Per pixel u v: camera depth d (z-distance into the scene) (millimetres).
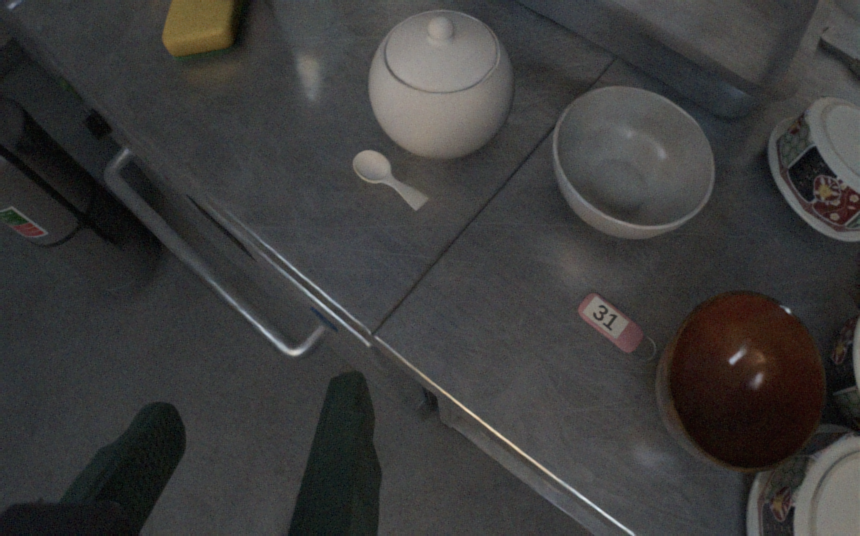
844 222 371
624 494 344
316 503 131
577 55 468
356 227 412
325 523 124
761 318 338
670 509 339
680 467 349
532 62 465
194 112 452
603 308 385
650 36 396
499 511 1150
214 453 1192
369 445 169
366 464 157
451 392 369
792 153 385
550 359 376
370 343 446
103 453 168
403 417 1223
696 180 381
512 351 379
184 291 1329
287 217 415
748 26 487
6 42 1552
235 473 1177
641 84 458
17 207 869
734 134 440
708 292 391
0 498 1131
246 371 1260
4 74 1619
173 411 207
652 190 407
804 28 415
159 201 1419
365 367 692
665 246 404
